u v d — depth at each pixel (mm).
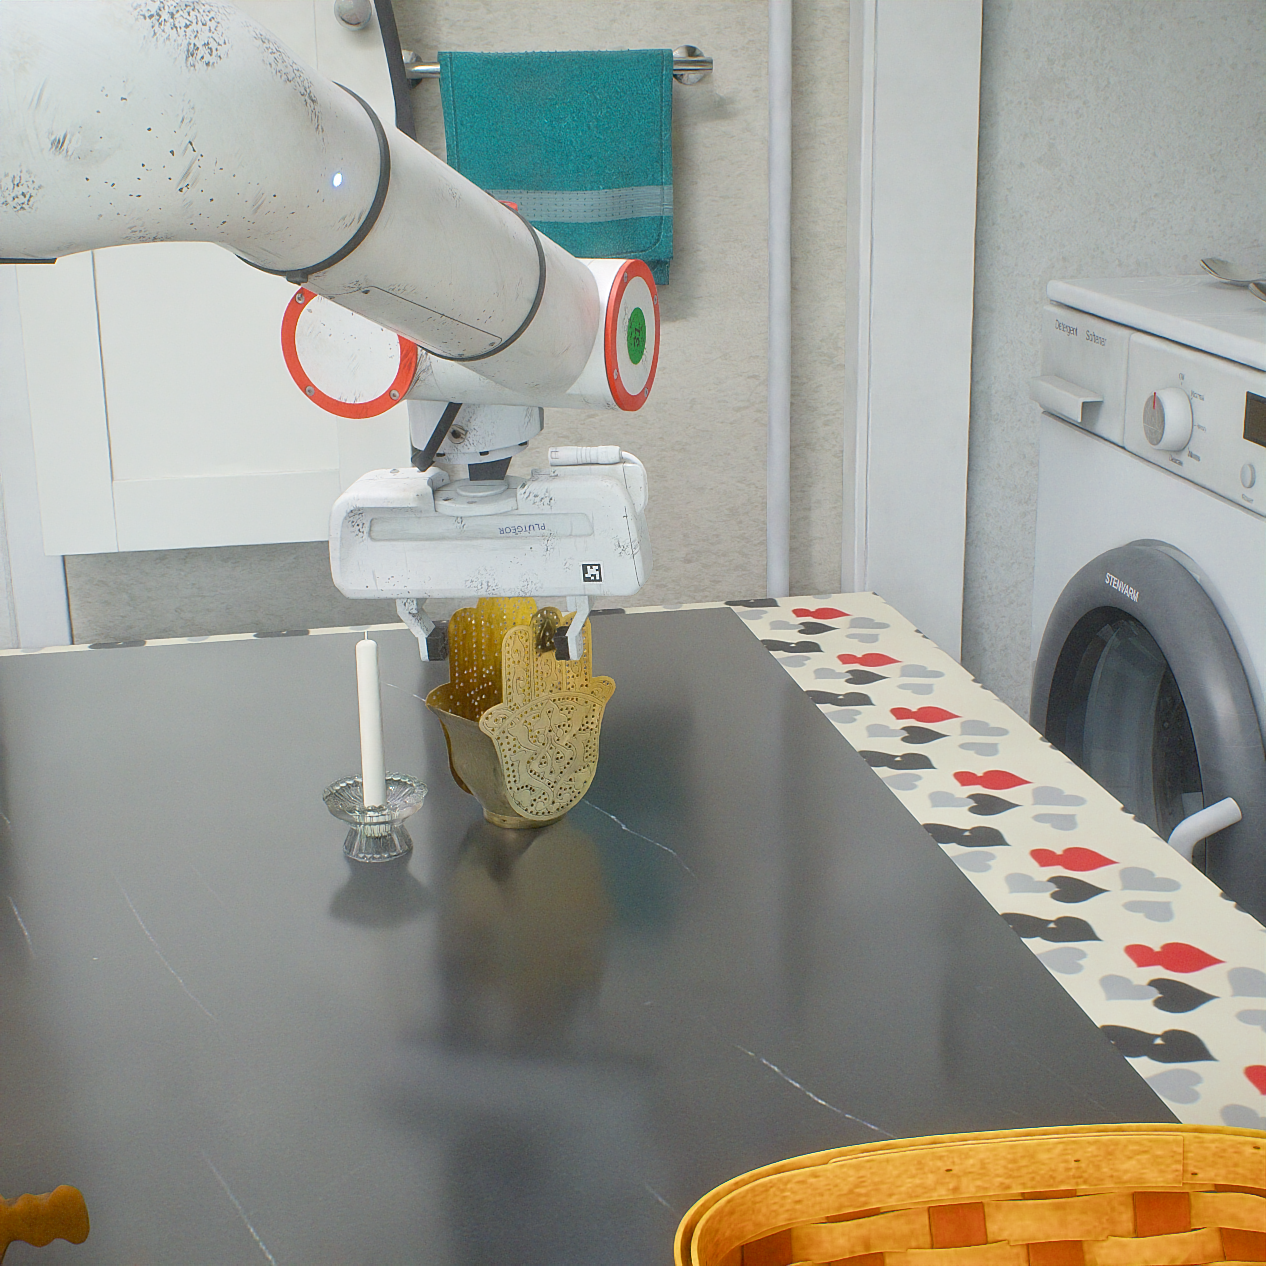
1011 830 1256
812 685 1545
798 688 1535
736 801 1308
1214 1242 788
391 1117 927
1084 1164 785
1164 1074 956
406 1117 927
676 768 1370
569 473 1187
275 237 721
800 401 2099
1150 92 2067
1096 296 1906
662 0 1956
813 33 1990
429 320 854
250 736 1446
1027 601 2210
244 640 1681
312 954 1096
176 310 1830
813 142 2022
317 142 700
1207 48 2063
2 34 626
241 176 674
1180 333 1723
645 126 1912
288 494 1890
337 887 1183
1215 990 1039
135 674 1594
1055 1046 983
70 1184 874
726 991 1046
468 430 1152
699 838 1248
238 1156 895
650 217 1943
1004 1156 783
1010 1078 953
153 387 1847
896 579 2111
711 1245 738
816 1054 979
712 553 2131
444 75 1865
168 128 647
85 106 633
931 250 2014
